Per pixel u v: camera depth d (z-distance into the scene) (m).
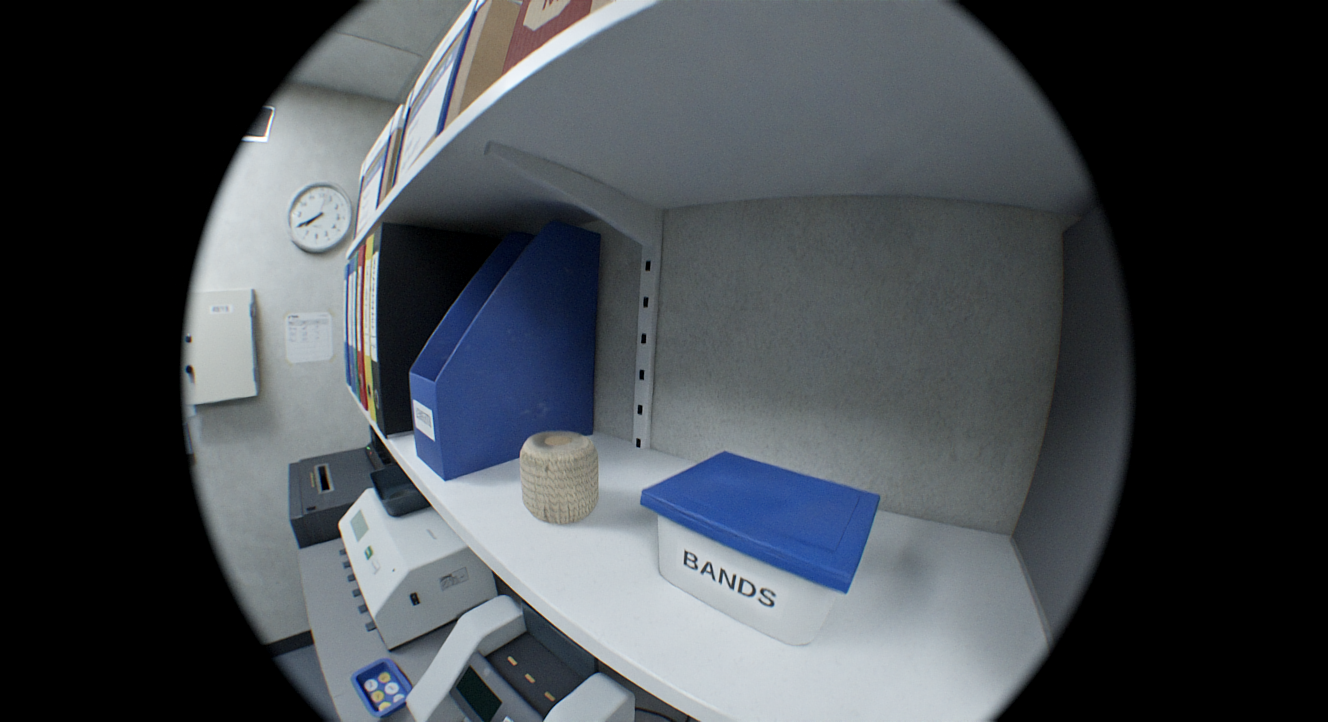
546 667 0.408
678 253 0.445
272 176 0.699
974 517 0.263
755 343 0.399
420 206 0.389
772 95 0.174
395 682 0.397
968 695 0.097
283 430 0.914
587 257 0.477
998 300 0.239
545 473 0.274
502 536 0.260
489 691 0.337
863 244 0.315
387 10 0.506
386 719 0.316
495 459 0.392
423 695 0.333
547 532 0.276
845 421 0.346
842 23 0.099
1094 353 0.135
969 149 0.163
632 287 0.495
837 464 0.354
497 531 0.265
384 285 0.389
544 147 0.264
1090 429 0.132
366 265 0.441
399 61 0.768
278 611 0.787
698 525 0.192
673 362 0.468
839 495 0.214
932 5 0.068
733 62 0.147
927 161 0.201
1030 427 0.227
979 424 0.261
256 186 0.655
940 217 0.263
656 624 0.186
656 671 0.150
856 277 0.324
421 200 0.366
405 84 0.921
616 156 0.287
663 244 0.457
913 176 0.233
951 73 0.103
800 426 0.377
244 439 0.763
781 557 0.158
